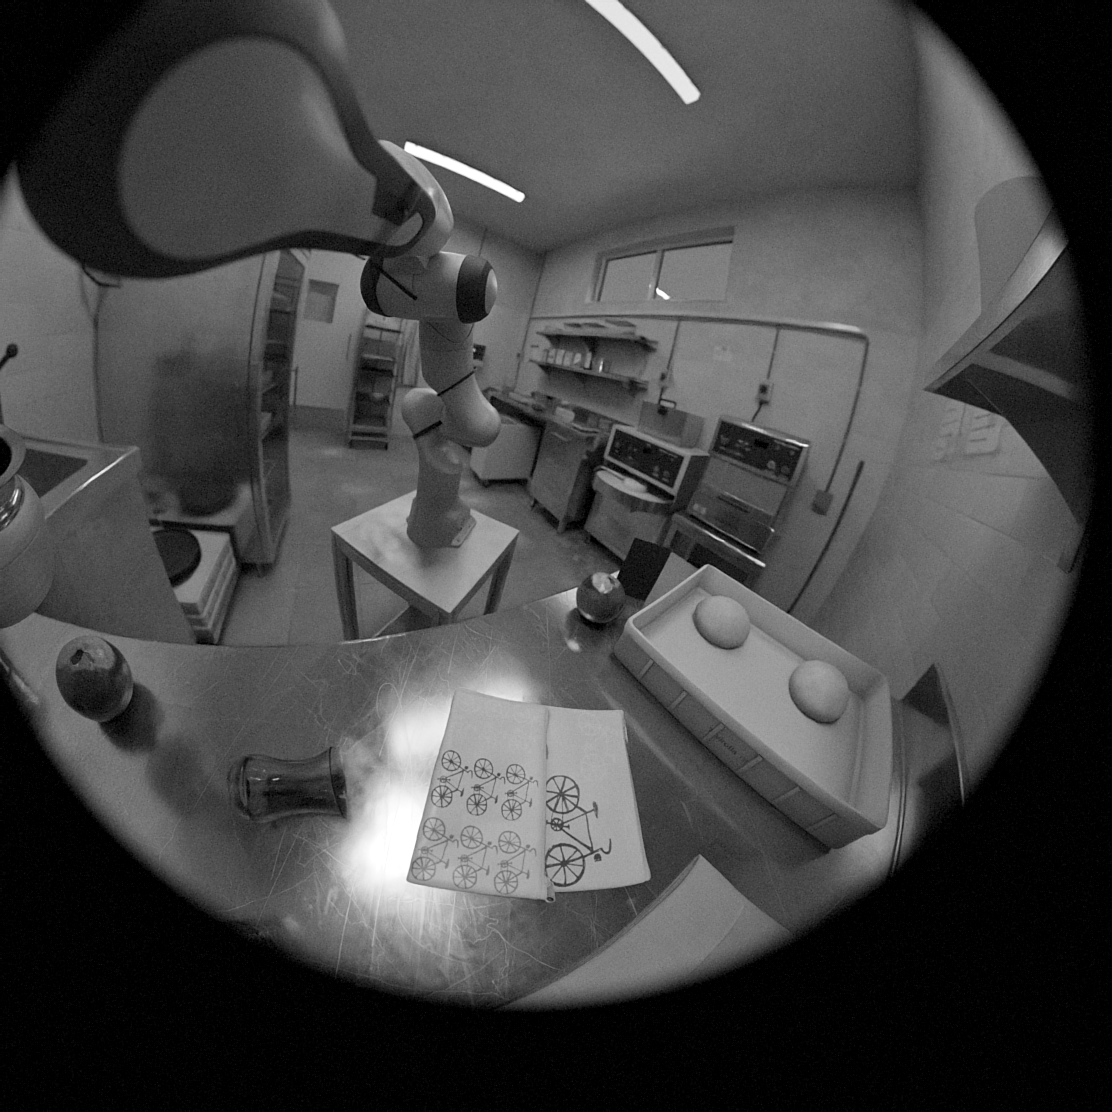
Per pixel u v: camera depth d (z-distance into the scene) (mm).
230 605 766
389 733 169
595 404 2773
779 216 1261
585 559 1922
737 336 1620
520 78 1017
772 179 1144
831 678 185
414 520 666
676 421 1626
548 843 95
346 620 663
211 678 131
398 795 117
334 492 1909
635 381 2149
